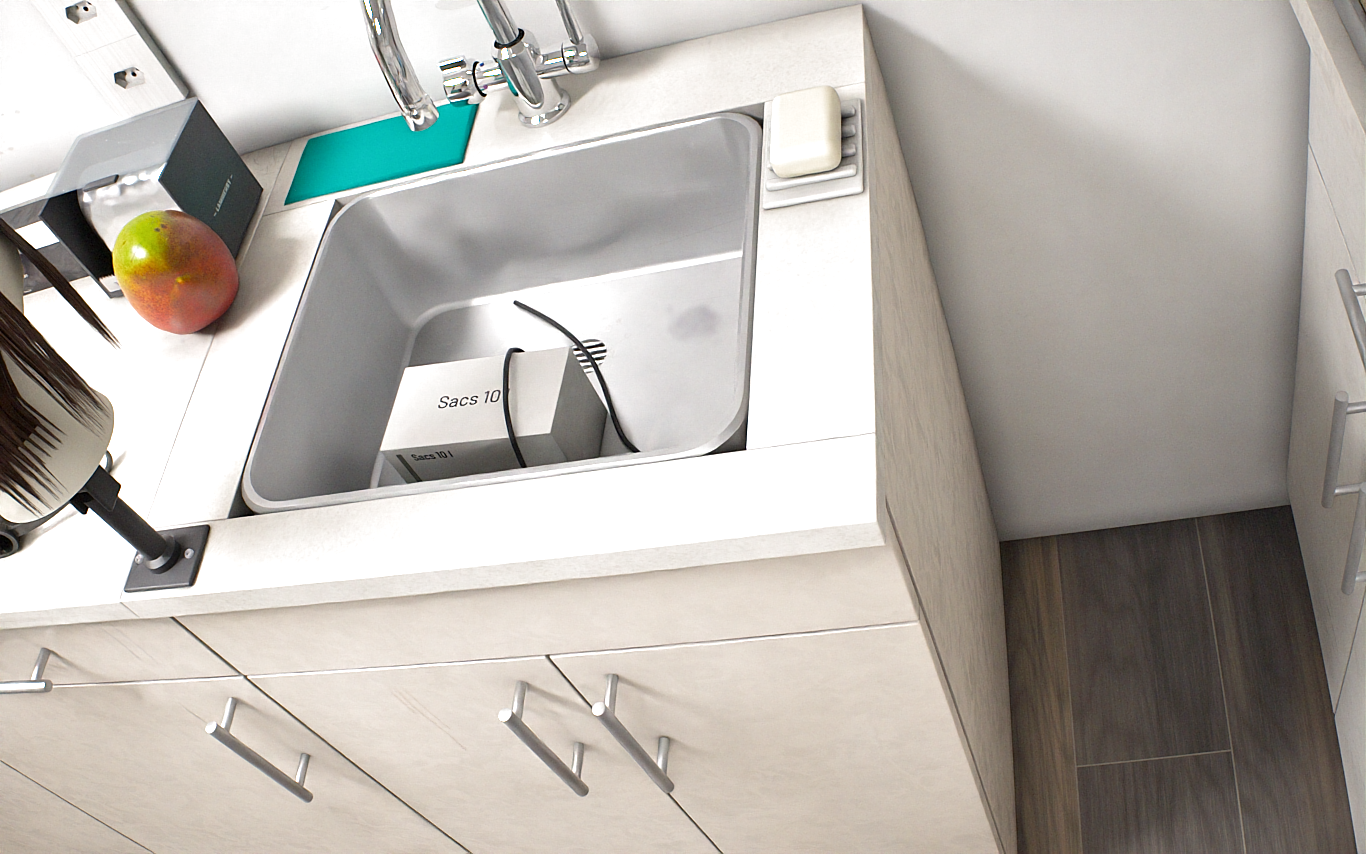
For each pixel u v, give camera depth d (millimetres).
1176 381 1499
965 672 1171
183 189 1121
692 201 1158
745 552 831
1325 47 939
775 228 976
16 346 735
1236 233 1299
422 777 1261
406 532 910
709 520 832
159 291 1055
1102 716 1601
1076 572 1736
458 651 1024
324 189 1208
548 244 1215
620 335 1190
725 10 1139
